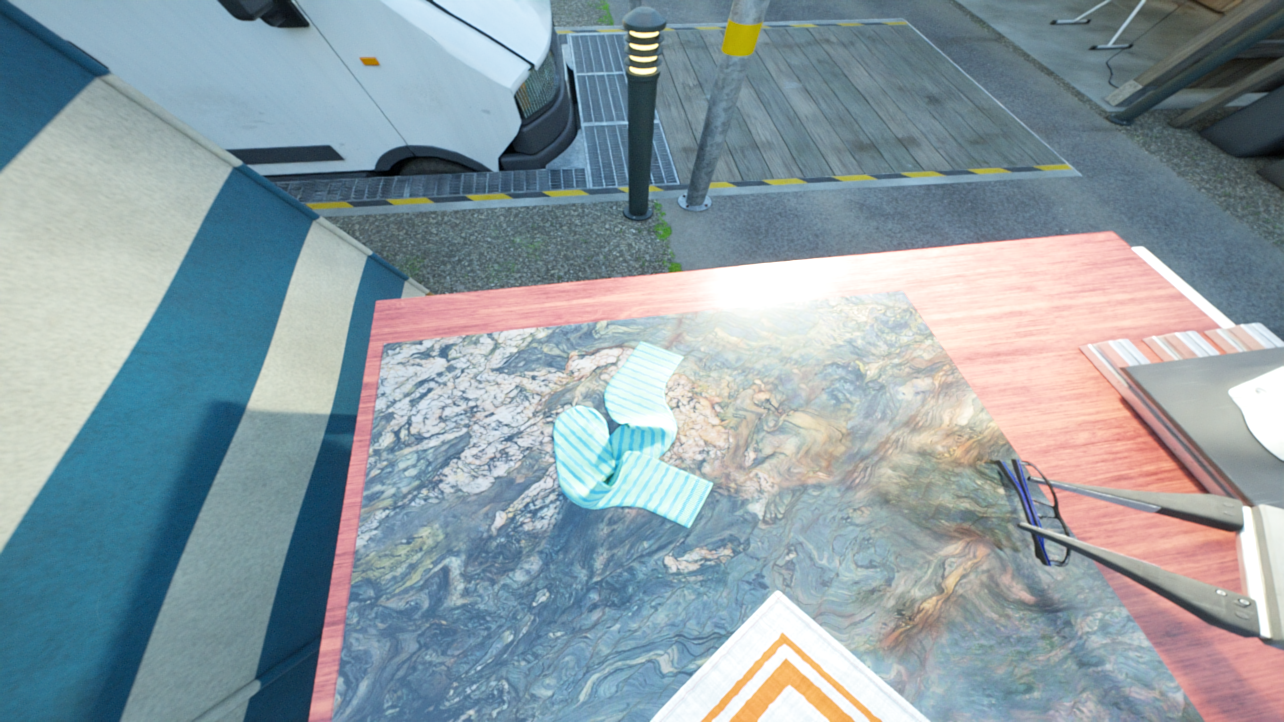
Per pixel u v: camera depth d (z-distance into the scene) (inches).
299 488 26.42
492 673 10.81
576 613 11.54
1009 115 80.84
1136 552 12.64
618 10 103.95
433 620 11.40
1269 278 58.94
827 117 79.47
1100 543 12.76
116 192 18.69
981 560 12.41
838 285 18.13
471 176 68.27
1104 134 77.79
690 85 85.04
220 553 21.15
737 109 80.48
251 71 48.54
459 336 16.35
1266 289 57.83
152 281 19.50
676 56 91.61
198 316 21.40
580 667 10.91
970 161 72.65
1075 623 11.60
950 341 16.65
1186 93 86.07
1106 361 15.74
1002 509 13.20
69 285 16.47
